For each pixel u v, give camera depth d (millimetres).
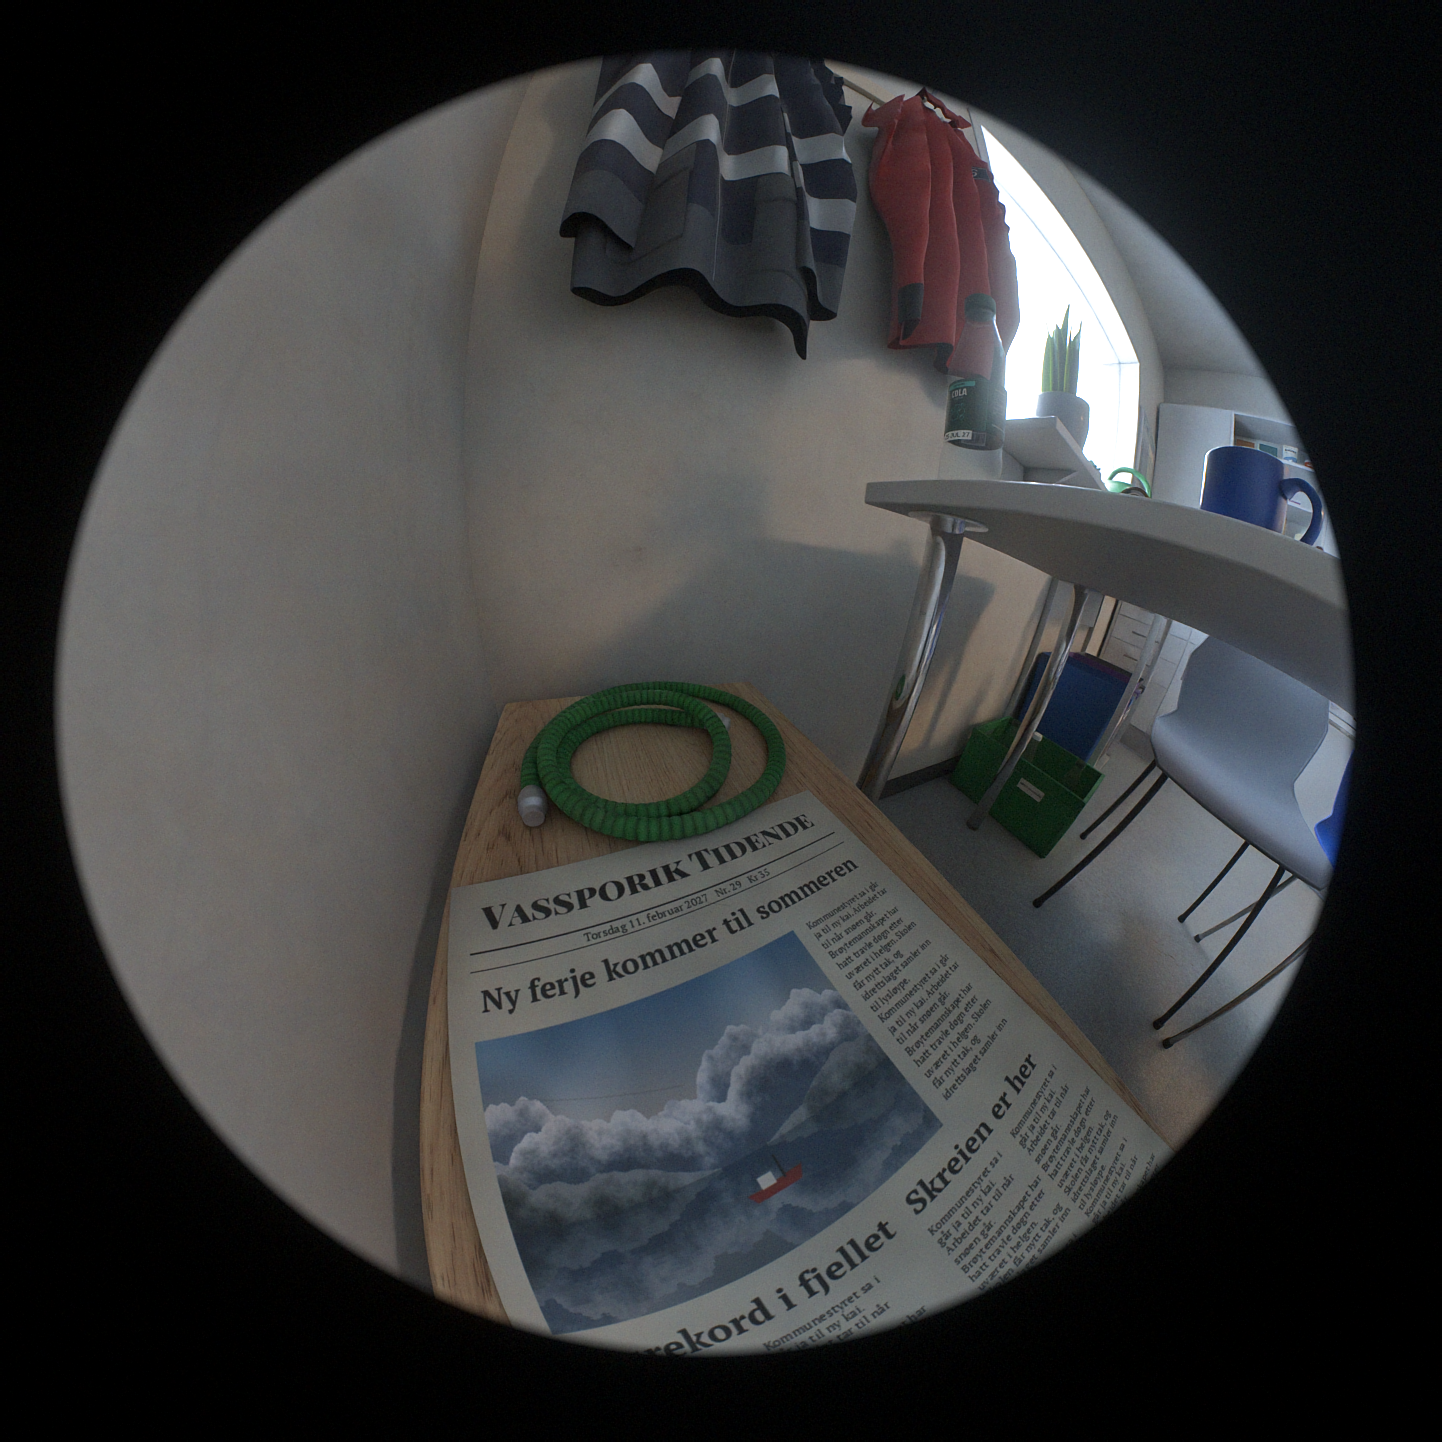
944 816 844
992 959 139
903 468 470
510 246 173
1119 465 801
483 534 342
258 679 75
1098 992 319
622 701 354
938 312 268
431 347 162
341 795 122
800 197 147
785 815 252
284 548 83
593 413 318
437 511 246
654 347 296
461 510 306
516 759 294
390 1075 79
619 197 132
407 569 204
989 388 184
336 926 93
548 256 196
